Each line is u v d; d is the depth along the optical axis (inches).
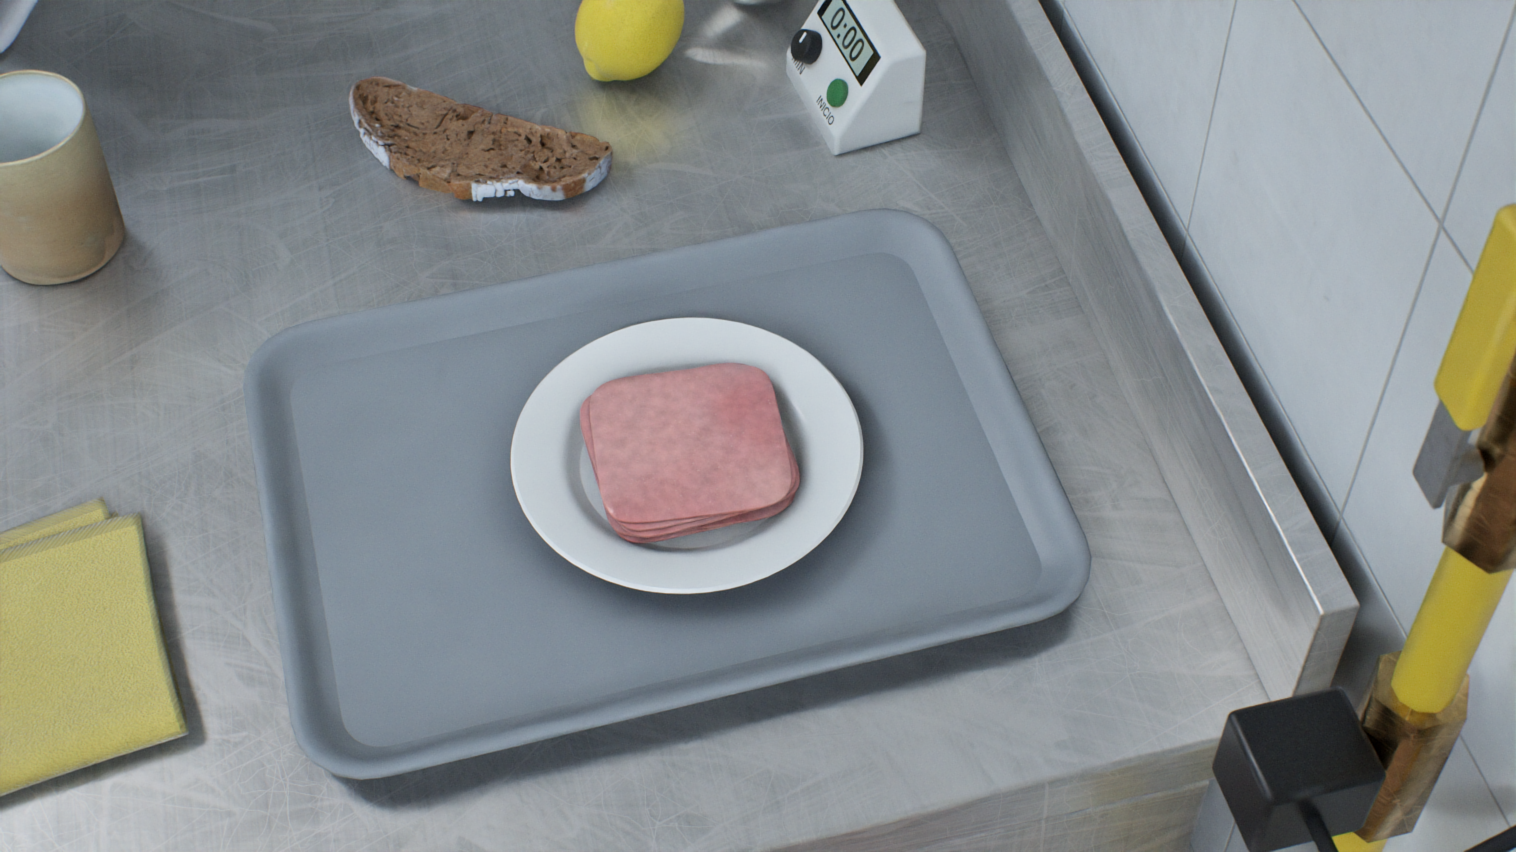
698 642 41.23
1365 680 39.69
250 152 50.86
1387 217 35.03
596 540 42.10
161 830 38.86
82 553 42.41
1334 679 41.15
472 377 45.78
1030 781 39.43
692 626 41.48
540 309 46.94
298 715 39.55
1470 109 31.65
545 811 39.07
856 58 49.76
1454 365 27.36
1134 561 42.73
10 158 48.18
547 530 42.12
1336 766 34.24
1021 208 49.44
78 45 53.50
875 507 43.39
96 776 39.61
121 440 44.97
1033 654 41.27
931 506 43.40
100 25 54.02
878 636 41.18
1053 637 41.53
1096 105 48.25
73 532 42.73
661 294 47.36
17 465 44.54
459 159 49.86
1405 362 35.43
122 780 39.55
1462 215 32.53
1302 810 34.31
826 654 40.48
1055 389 45.76
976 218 49.23
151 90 52.36
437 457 44.32
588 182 49.46
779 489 42.44
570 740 40.06
